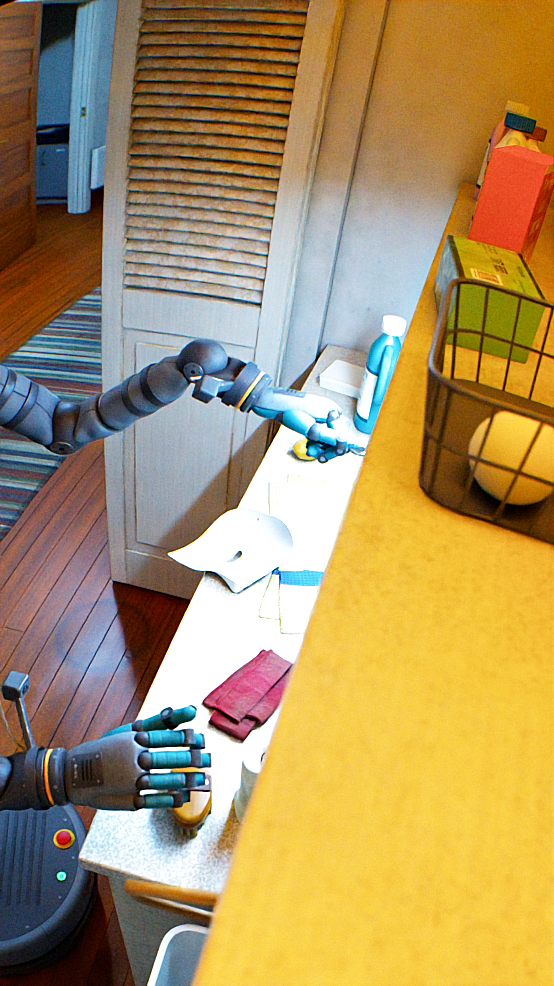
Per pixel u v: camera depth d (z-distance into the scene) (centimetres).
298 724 36.0
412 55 89.4
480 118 99.8
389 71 93.9
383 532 44.1
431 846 33.7
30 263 373.2
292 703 36.6
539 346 64.9
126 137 105.4
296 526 119.3
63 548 234.9
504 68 87.5
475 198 103.1
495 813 35.1
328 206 122.7
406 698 37.7
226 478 184.8
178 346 153.2
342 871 32.5
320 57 85.0
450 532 45.1
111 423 90.6
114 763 71.3
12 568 227.8
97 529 241.3
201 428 172.5
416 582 42.2
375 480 46.9
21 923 149.5
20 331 316.8
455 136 105.0
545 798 35.9
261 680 99.9
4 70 239.7
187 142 106.1
